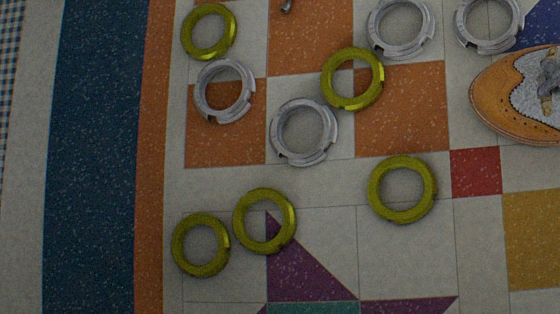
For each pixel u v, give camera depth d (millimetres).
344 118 717
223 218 689
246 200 685
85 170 719
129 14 783
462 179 685
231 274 668
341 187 692
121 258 681
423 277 654
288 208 679
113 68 760
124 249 684
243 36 759
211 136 722
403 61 733
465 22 742
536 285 643
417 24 746
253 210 690
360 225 677
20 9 806
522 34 732
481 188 680
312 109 716
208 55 745
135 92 747
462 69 724
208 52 746
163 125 730
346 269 662
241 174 704
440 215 674
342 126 714
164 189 705
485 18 742
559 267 647
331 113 711
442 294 647
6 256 690
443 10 749
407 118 711
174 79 748
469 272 653
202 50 747
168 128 729
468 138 699
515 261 653
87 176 716
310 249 672
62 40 780
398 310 645
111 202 704
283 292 658
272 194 685
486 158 690
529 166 684
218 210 693
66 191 712
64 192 712
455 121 706
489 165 687
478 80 686
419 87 722
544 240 657
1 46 790
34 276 679
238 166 708
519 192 676
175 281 669
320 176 697
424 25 732
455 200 678
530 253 654
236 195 697
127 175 713
